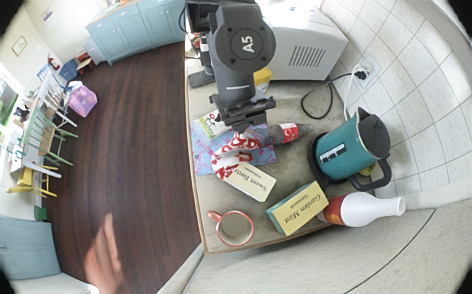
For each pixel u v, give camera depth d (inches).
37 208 36.39
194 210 50.39
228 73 7.72
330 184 17.55
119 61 73.86
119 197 50.32
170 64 70.60
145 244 45.66
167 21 60.20
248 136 14.09
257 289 8.75
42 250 26.58
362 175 18.47
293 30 13.46
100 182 51.58
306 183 18.12
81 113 56.89
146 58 73.08
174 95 64.16
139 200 50.50
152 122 60.02
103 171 53.06
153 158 55.45
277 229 16.29
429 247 3.35
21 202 26.85
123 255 43.33
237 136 13.83
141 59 73.02
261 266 12.96
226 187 17.85
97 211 47.76
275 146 19.46
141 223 47.98
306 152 19.32
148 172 53.78
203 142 19.34
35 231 27.16
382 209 7.93
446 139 5.63
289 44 15.39
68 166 52.68
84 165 53.37
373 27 10.67
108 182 51.81
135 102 63.25
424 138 8.77
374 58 13.05
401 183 12.64
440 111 5.90
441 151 6.46
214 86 22.13
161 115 61.03
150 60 72.30
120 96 64.63
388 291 3.15
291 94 22.05
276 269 11.54
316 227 16.49
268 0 16.06
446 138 5.62
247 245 15.89
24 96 28.60
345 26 15.24
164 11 53.84
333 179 16.99
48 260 27.55
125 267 41.75
